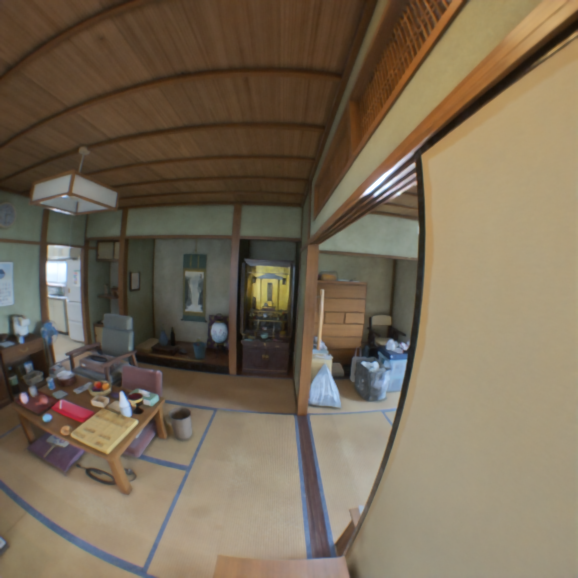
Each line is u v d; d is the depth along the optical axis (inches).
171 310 168.39
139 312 148.19
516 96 5.14
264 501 47.78
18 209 67.16
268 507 45.69
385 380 104.54
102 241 138.37
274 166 77.73
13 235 66.57
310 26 21.48
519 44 3.31
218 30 21.72
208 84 34.95
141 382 76.78
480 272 9.51
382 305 171.32
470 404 8.93
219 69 30.92
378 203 31.14
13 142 30.38
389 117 18.84
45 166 52.37
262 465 62.83
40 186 39.97
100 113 36.35
